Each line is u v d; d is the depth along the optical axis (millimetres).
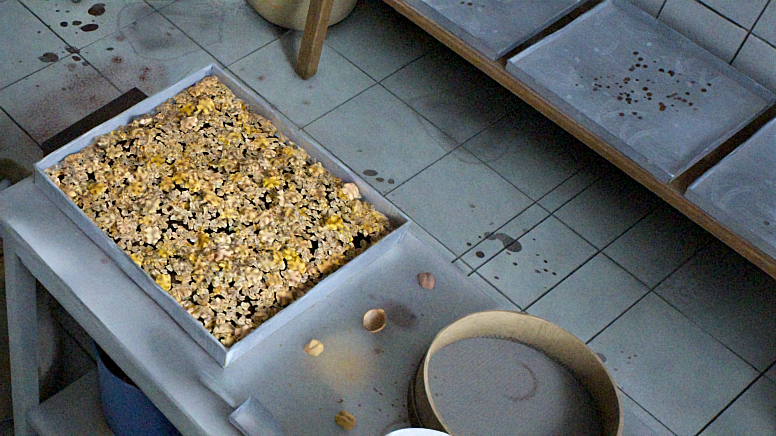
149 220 1665
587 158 2942
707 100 2496
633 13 2661
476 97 3070
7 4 3249
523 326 1555
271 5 3154
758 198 2319
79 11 3239
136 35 3183
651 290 2688
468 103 3054
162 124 1804
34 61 3105
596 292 2672
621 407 1452
